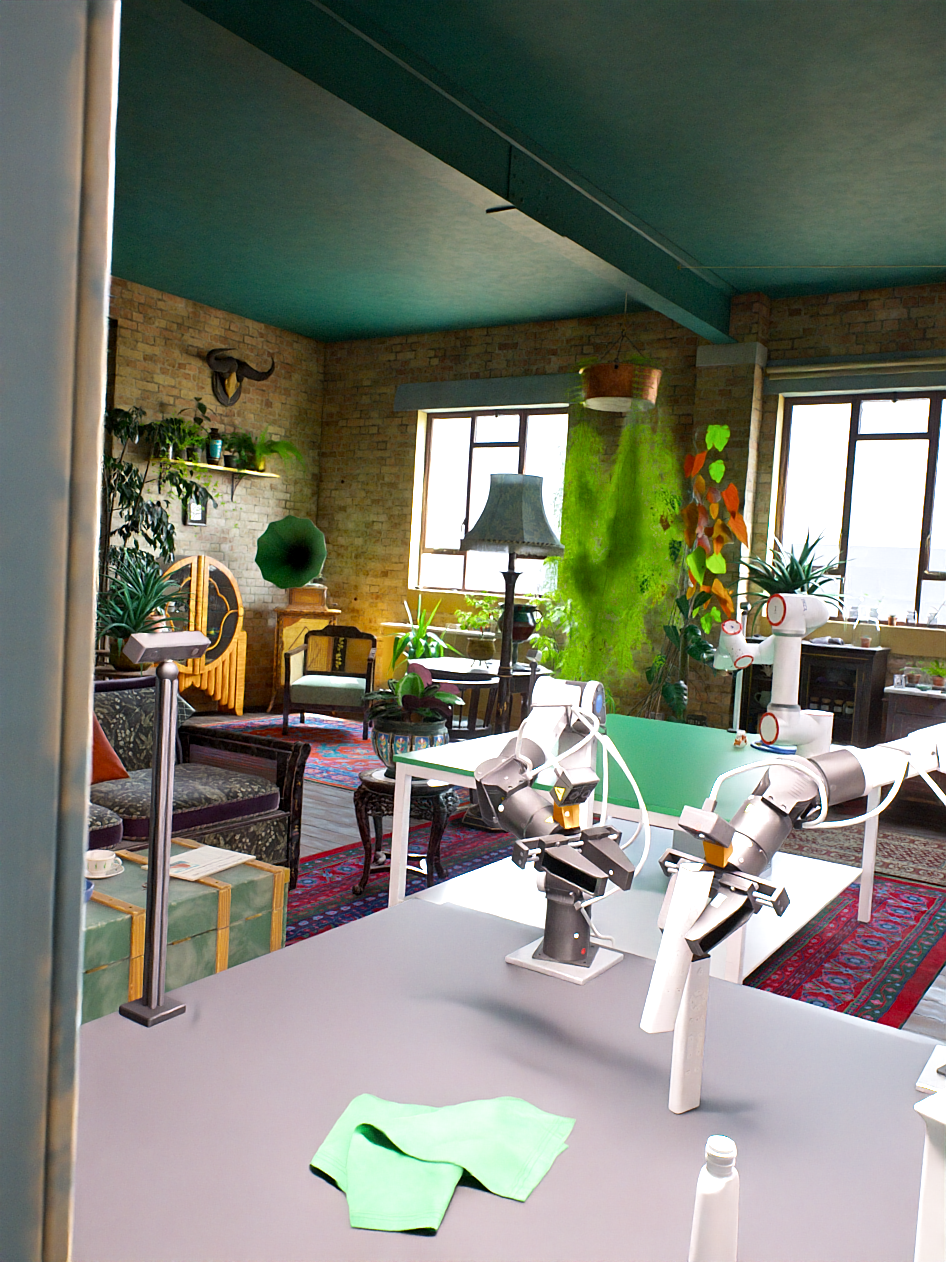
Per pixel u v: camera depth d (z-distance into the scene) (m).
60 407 0.189
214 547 9.079
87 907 2.759
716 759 3.933
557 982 1.499
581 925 1.551
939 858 5.531
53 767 0.194
